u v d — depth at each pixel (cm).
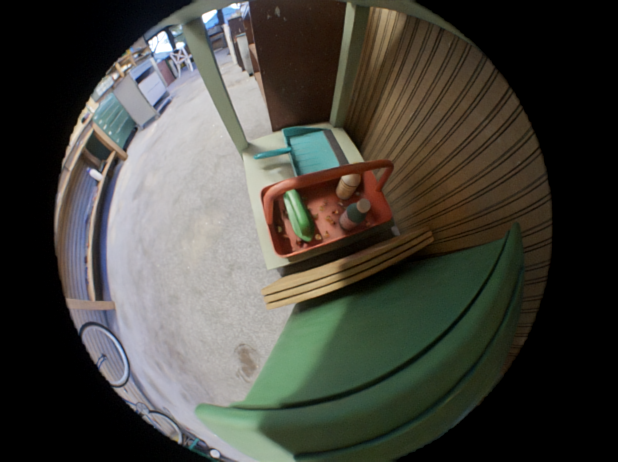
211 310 49.6
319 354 10.8
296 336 16.6
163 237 57.1
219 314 49.4
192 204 61.4
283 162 52.3
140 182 67.2
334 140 55.0
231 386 39.0
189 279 52.5
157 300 48.5
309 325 19.5
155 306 47.4
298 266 54.9
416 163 37.3
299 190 46.8
